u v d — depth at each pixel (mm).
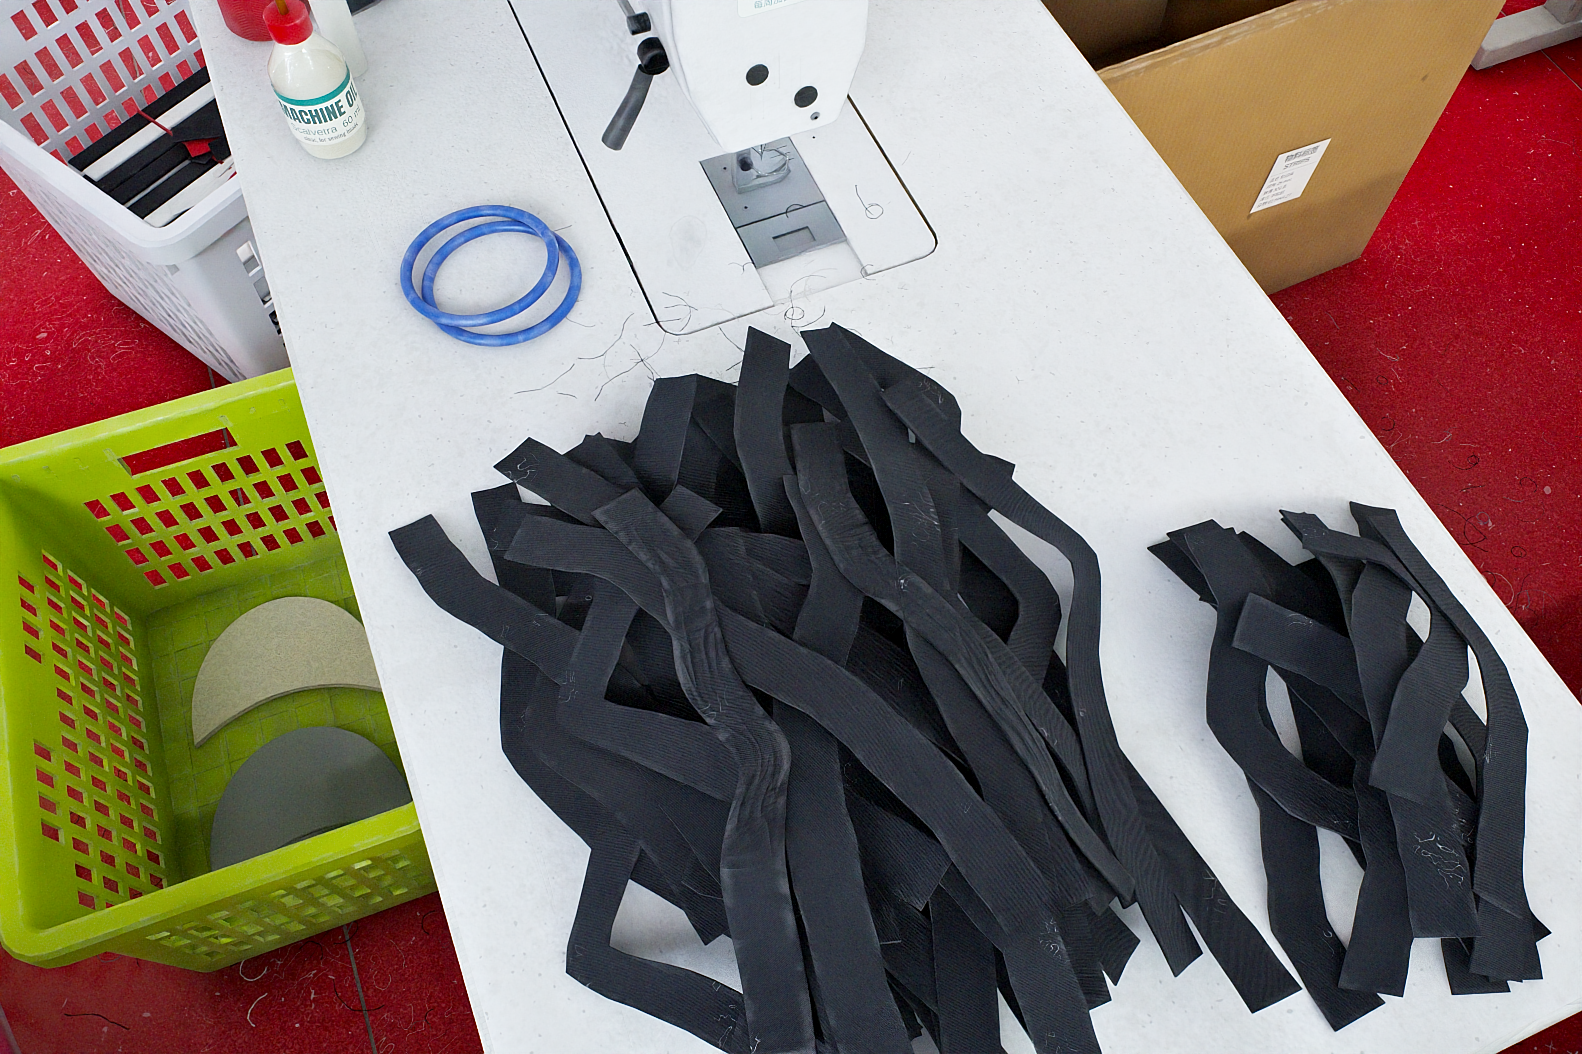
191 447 1616
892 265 776
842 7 658
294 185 807
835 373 672
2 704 1128
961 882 507
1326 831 606
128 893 1221
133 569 1432
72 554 1363
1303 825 596
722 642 563
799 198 802
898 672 569
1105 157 819
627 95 694
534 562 616
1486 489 1587
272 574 1524
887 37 874
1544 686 642
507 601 640
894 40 873
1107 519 689
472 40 872
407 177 810
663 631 611
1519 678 644
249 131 830
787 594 592
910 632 568
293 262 776
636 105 695
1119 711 635
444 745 626
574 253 772
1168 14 1937
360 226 790
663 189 806
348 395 728
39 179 1318
